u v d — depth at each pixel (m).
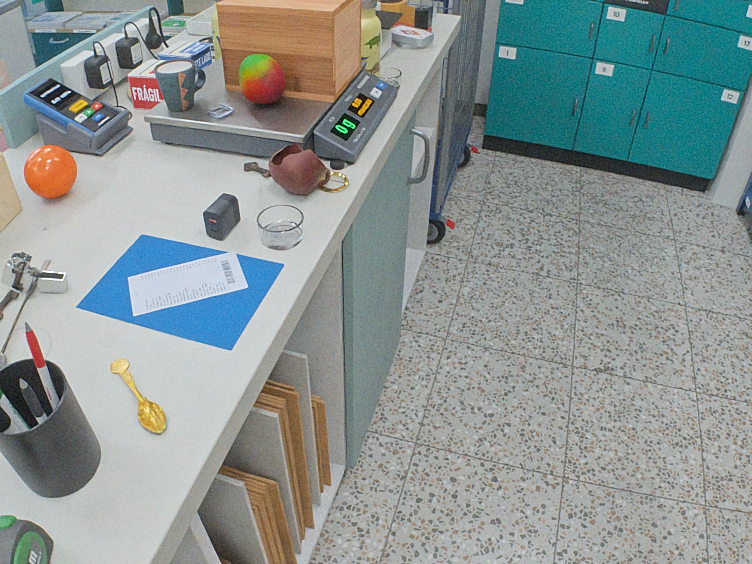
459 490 1.462
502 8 2.277
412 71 1.191
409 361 1.786
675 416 1.623
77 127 0.902
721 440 1.552
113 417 0.549
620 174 2.631
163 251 0.741
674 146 2.411
